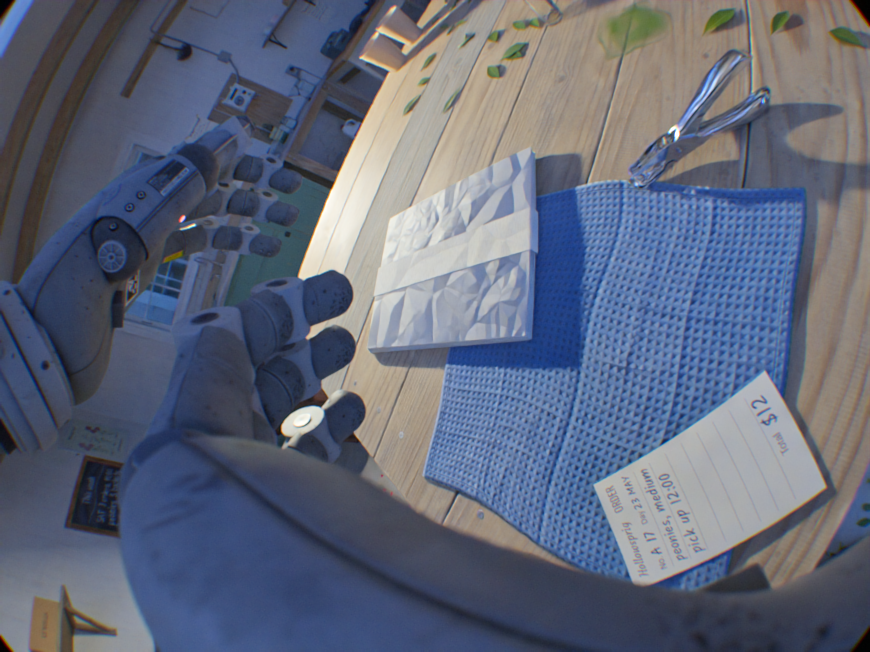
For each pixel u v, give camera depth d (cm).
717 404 17.8
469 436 33.3
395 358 45.8
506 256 33.3
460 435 34.2
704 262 20.3
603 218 27.4
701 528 16.0
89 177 185.6
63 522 123.9
